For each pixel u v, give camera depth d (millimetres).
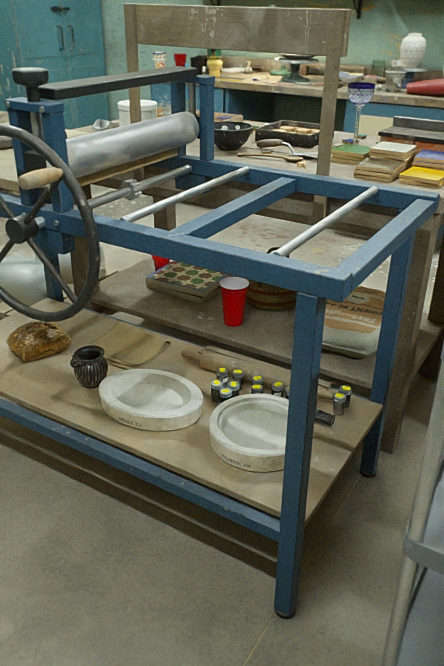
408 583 973
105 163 1362
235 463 1441
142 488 1756
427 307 2799
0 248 3370
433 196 1399
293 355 1095
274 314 2226
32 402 1670
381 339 1605
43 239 1318
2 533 1608
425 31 3499
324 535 1613
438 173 1611
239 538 1600
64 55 4335
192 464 1458
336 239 3563
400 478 1807
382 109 3193
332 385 2231
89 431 1574
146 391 1690
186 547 1573
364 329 1941
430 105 3057
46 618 1394
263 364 1824
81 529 1621
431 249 1618
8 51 4071
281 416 1581
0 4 3951
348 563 1536
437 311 2175
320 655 1324
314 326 1048
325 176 1543
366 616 1408
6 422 2017
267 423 1574
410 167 1748
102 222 1216
